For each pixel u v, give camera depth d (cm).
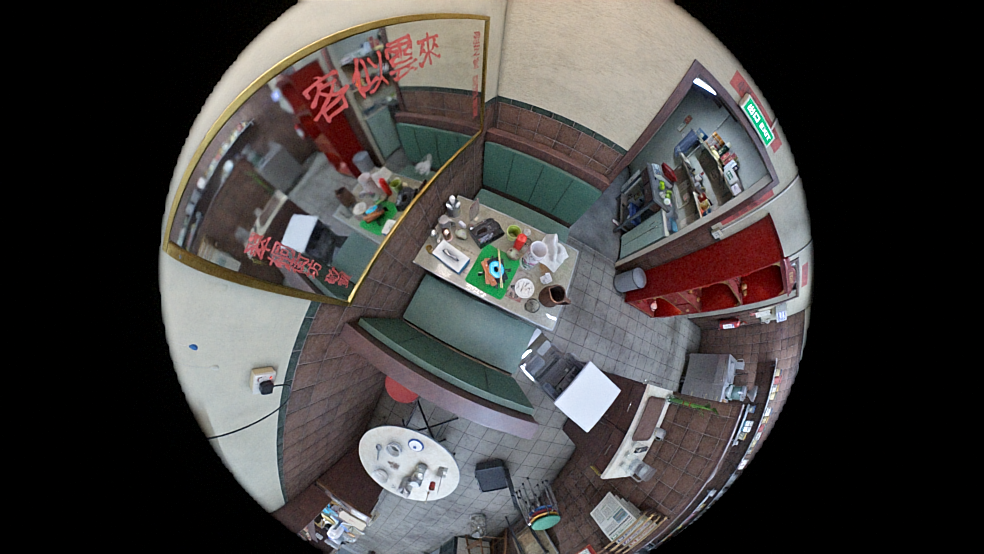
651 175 144.0
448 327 122.7
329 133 24.9
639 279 151.1
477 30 32.8
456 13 20.4
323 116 20.8
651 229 140.6
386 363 59.2
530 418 60.0
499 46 50.6
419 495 56.0
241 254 15.6
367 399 108.7
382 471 57.8
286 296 31.5
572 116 78.6
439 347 102.0
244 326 17.9
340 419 72.0
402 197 66.4
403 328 99.3
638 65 31.0
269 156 14.6
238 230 13.7
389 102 33.8
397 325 97.9
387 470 61.3
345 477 57.1
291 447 26.7
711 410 32.9
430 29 22.1
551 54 48.4
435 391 57.6
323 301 45.2
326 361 54.7
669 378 150.7
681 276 107.6
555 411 142.6
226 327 12.2
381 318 91.7
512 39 46.4
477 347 119.7
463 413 55.5
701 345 160.8
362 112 29.0
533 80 67.3
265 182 16.4
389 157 48.0
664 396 73.8
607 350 164.1
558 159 101.0
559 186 118.2
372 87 26.0
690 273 97.5
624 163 85.8
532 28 37.1
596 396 94.8
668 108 39.3
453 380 66.5
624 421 78.6
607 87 51.6
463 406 56.5
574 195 118.3
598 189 104.7
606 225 214.1
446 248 101.5
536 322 98.3
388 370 58.4
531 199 146.5
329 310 51.3
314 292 41.2
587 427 85.3
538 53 50.4
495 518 86.7
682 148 111.6
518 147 107.5
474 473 106.6
